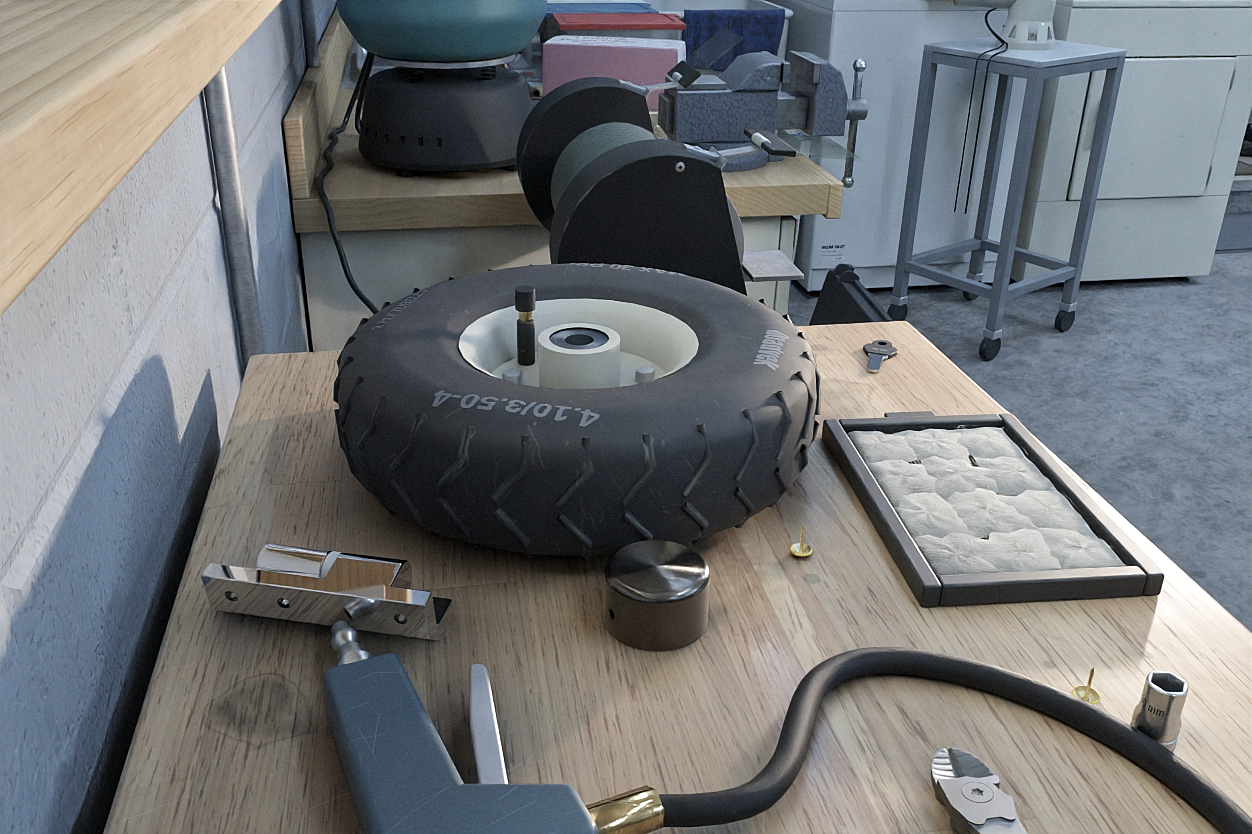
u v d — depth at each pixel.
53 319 0.443
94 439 0.490
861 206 3.473
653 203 0.904
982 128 3.431
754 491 0.531
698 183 0.904
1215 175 3.608
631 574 0.476
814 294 3.625
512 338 0.637
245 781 0.403
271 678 0.455
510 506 0.499
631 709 0.441
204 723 0.430
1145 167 3.536
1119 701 0.449
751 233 1.382
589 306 0.653
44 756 0.405
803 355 0.580
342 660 0.438
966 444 0.631
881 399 0.704
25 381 0.408
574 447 0.489
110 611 0.493
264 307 1.011
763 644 0.479
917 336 0.801
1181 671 0.467
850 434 0.642
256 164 1.017
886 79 3.312
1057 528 0.552
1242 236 4.280
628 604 0.468
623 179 0.891
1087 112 3.422
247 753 0.416
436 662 0.465
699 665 0.466
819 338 0.795
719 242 0.929
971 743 0.427
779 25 3.365
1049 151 3.471
